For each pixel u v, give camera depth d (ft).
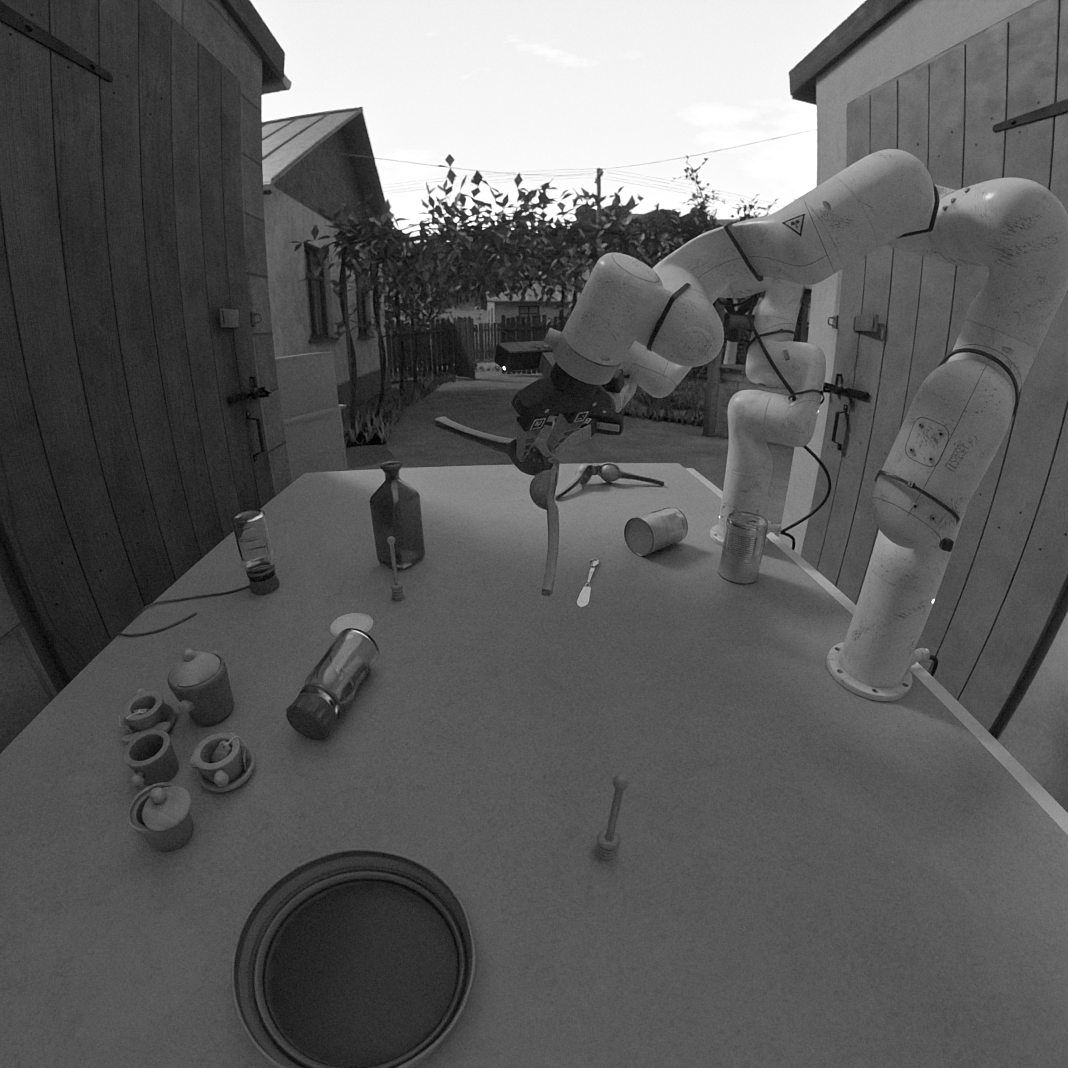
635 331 1.529
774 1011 0.778
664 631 2.281
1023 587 2.667
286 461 5.546
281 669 2.000
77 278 2.027
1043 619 2.482
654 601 2.537
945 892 0.943
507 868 1.204
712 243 1.535
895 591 1.601
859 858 1.109
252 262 4.330
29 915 0.826
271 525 3.582
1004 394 1.037
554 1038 0.779
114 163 2.101
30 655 1.851
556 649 2.173
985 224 0.962
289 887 1.044
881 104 3.206
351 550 3.151
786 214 1.242
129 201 2.323
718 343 1.500
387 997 0.843
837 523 5.063
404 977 0.892
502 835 1.307
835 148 4.105
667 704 1.818
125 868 1.041
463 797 1.436
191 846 1.160
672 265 1.625
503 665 2.071
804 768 1.459
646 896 1.106
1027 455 2.593
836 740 1.555
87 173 1.911
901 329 3.745
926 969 0.774
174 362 3.120
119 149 2.109
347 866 1.134
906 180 1.009
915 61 2.715
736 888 1.096
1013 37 1.809
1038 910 0.807
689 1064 0.702
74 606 2.151
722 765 1.516
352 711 1.786
